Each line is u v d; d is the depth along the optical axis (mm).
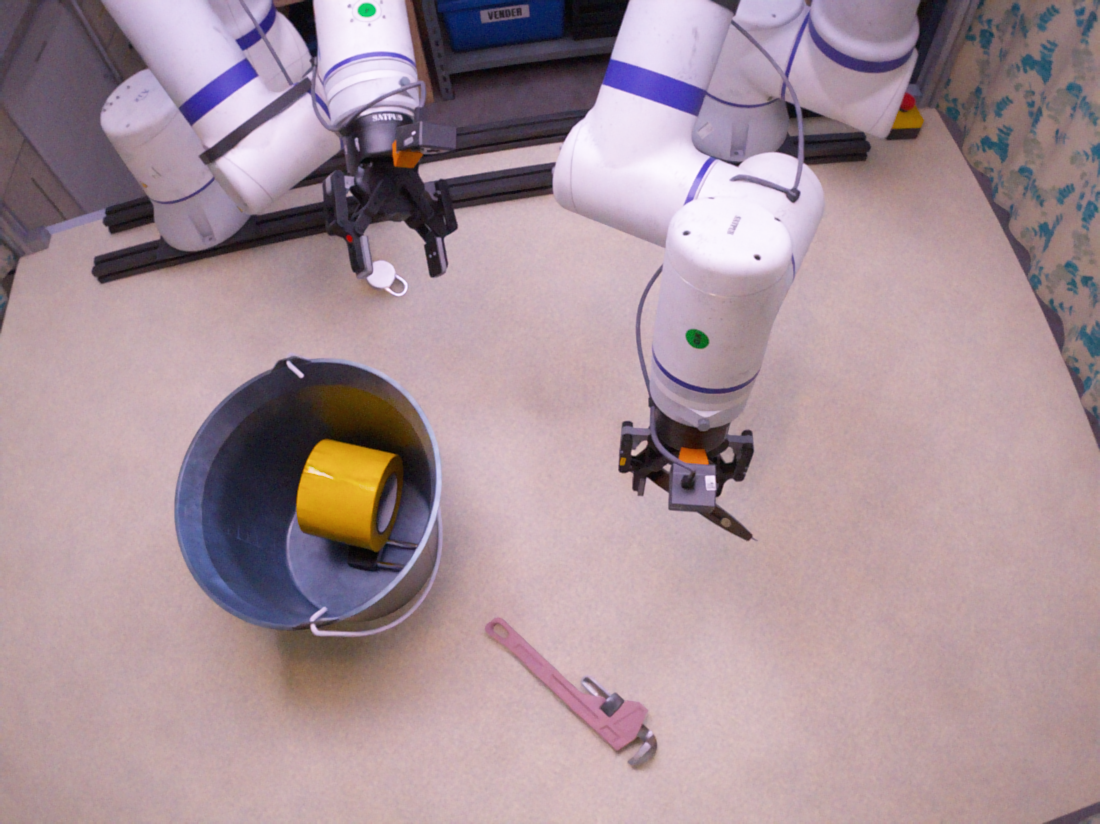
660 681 941
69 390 1170
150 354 1188
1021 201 1168
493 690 947
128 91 1004
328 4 701
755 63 1041
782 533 1012
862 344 1125
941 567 976
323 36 710
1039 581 955
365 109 677
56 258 1300
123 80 2022
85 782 901
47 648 985
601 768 900
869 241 1204
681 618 973
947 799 846
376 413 943
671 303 601
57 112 1643
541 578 1005
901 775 866
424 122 658
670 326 617
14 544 1057
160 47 688
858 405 1083
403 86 667
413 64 732
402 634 982
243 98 746
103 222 1275
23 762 911
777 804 866
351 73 694
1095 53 877
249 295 1223
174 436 1121
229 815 885
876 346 1122
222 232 1200
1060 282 1086
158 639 989
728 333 589
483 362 1144
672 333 619
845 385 1098
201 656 978
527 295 1189
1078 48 896
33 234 1288
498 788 895
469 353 1151
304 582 1011
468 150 1306
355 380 898
